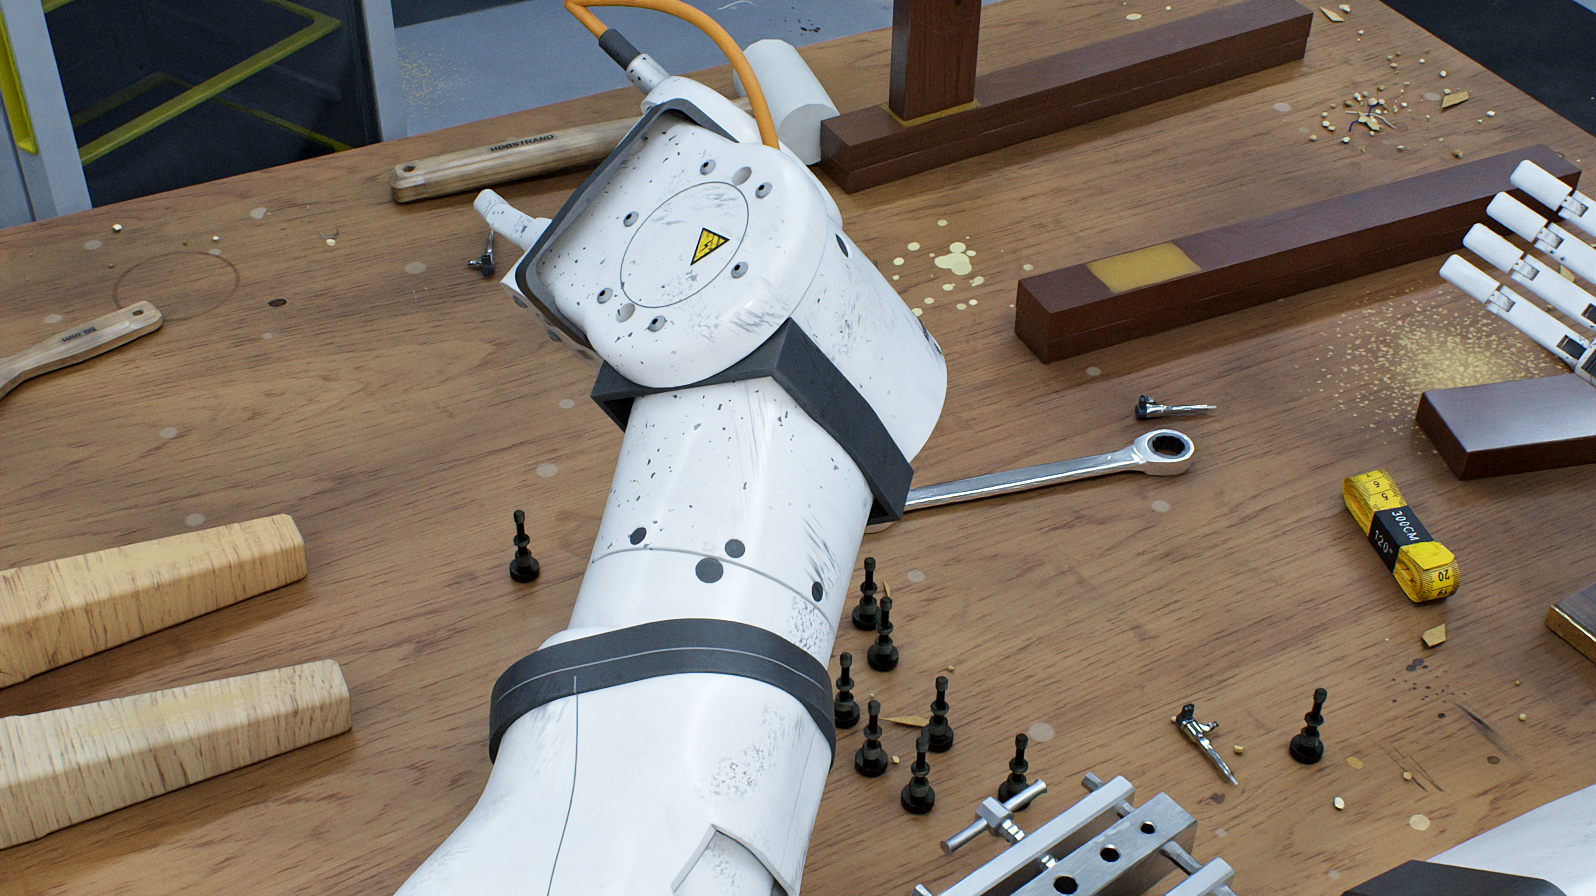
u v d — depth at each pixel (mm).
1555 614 1056
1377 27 1601
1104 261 1263
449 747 992
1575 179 1358
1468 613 1074
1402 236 1316
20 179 1949
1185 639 1056
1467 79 1536
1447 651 1051
